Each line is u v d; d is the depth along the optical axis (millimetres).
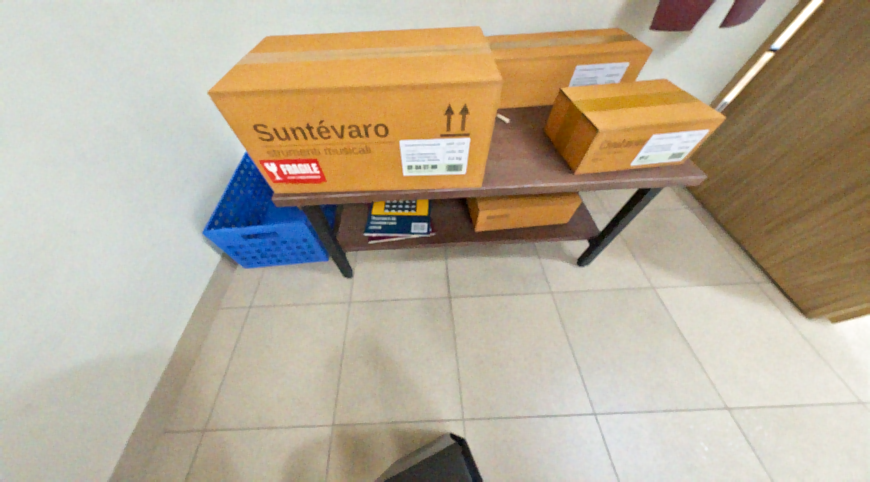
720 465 575
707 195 996
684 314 774
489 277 870
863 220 644
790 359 693
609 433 615
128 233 599
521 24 723
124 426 572
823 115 699
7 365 418
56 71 492
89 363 519
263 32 717
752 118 848
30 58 460
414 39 472
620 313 782
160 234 671
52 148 482
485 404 659
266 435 638
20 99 446
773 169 803
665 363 698
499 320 784
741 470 569
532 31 737
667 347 722
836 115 677
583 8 699
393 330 778
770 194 813
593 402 653
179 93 745
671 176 523
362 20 703
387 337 766
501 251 930
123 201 592
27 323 441
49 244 472
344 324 794
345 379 705
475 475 331
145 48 657
